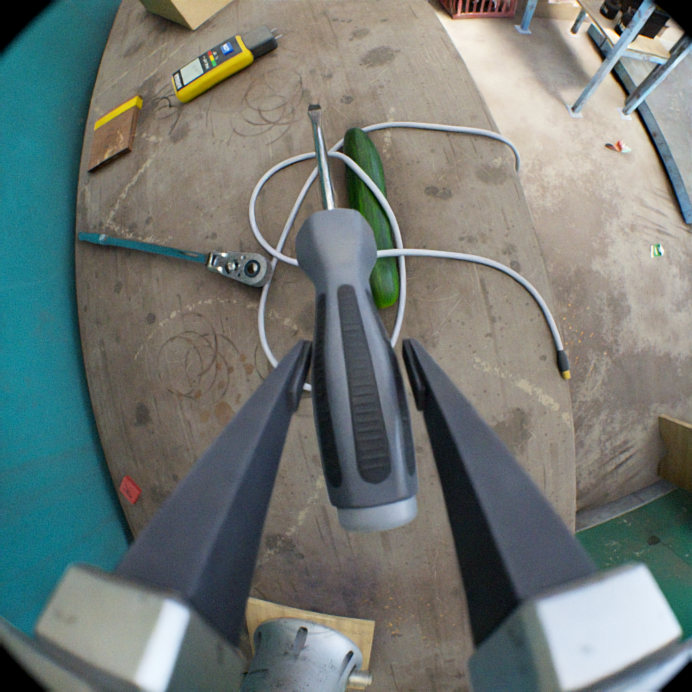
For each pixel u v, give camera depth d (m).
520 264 0.286
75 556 0.283
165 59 0.343
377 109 0.301
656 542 0.687
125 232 0.354
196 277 0.337
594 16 0.559
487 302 0.293
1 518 0.200
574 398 1.053
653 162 0.934
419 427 0.307
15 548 0.202
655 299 0.977
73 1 0.256
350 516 0.076
